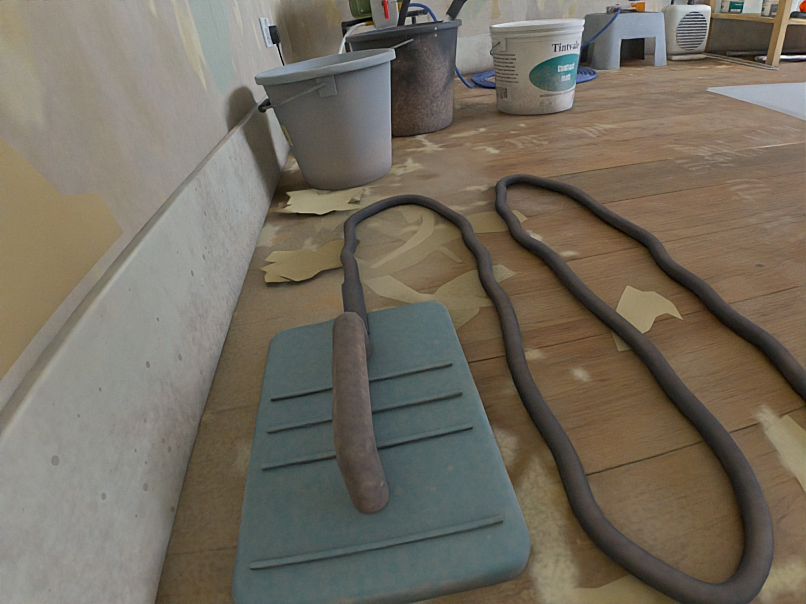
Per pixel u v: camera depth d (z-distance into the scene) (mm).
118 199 340
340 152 767
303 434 324
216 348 452
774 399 315
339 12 1643
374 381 360
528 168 795
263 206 765
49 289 244
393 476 285
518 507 257
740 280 443
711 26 1797
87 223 293
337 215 729
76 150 290
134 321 310
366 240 639
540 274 506
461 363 364
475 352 414
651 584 220
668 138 854
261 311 524
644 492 276
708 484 271
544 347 408
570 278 464
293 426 328
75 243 276
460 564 232
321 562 243
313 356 397
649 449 302
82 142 298
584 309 443
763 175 660
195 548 285
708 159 740
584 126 985
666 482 279
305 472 296
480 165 841
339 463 250
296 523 265
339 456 248
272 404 354
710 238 520
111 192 331
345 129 738
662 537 250
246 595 230
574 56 1037
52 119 265
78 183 289
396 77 976
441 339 393
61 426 215
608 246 537
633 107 1091
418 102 1021
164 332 352
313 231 692
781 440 284
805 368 332
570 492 273
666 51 1702
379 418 328
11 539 162
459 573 229
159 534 279
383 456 299
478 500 263
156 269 357
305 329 433
